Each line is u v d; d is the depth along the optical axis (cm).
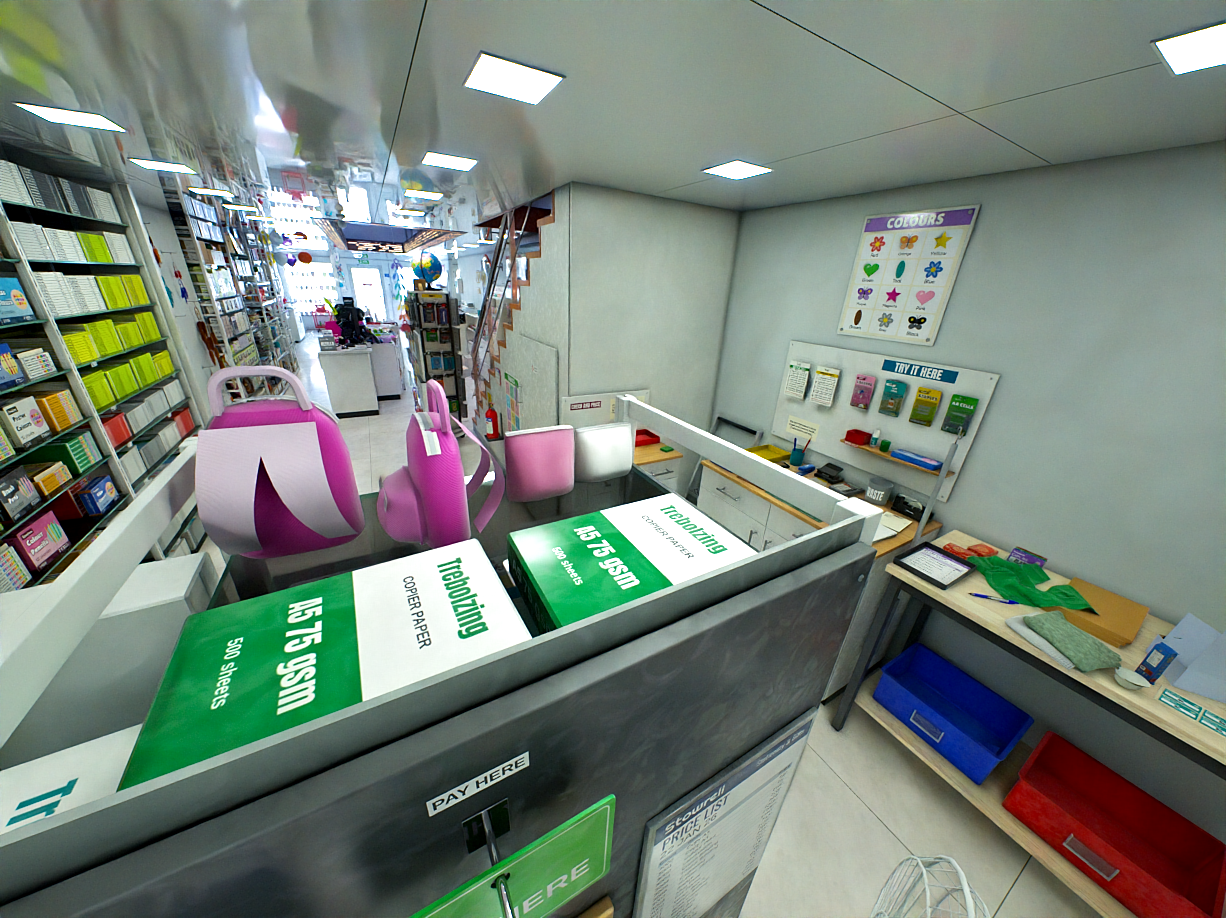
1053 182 134.3
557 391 249.1
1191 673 102.4
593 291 218.2
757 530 204.7
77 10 76.1
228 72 99.4
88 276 207.3
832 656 39.0
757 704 34.2
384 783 17.3
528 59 88.3
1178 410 119.7
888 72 85.6
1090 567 141.1
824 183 173.7
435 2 71.0
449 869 21.8
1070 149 120.1
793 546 31.5
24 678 19.9
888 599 152.7
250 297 599.7
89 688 39.8
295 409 39.7
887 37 74.1
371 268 1357.2
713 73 90.2
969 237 155.1
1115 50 73.0
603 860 24.6
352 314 528.5
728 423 278.1
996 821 135.4
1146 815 129.0
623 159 155.8
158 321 271.3
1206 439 116.2
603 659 23.3
